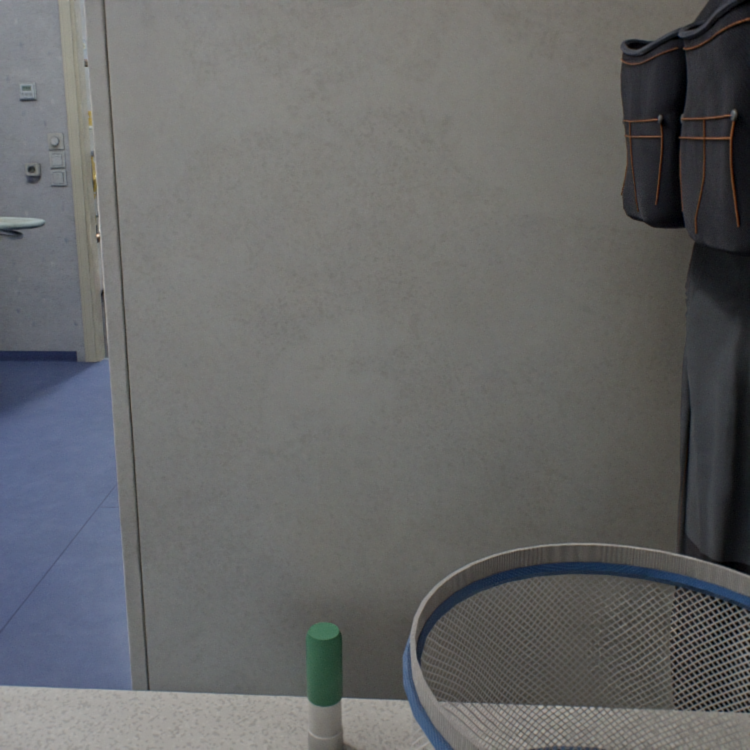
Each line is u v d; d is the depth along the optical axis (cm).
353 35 74.3
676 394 79.0
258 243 78.9
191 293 80.4
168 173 78.1
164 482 84.7
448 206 76.9
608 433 80.3
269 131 76.6
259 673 88.6
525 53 73.6
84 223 443.9
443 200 76.8
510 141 75.3
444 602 35.8
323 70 75.1
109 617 216.6
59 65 428.7
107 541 257.1
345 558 85.1
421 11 73.5
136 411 83.3
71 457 324.5
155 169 78.1
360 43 74.4
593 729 40.7
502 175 76.0
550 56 73.5
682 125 53.0
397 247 78.0
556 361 79.2
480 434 81.3
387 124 75.7
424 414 81.2
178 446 83.8
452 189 76.5
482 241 77.3
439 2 73.2
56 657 200.3
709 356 67.1
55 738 43.3
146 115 77.1
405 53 74.3
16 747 42.7
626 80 64.0
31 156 439.6
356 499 83.6
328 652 40.3
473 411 80.8
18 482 301.7
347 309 79.6
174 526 85.7
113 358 82.5
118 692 46.8
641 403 79.5
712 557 68.9
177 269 80.0
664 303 77.3
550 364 79.3
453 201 76.8
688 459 72.9
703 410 67.9
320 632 40.8
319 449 82.8
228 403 82.5
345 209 77.6
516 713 40.4
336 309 79.7
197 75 76.0
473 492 82.6
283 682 88.6
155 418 83.3
